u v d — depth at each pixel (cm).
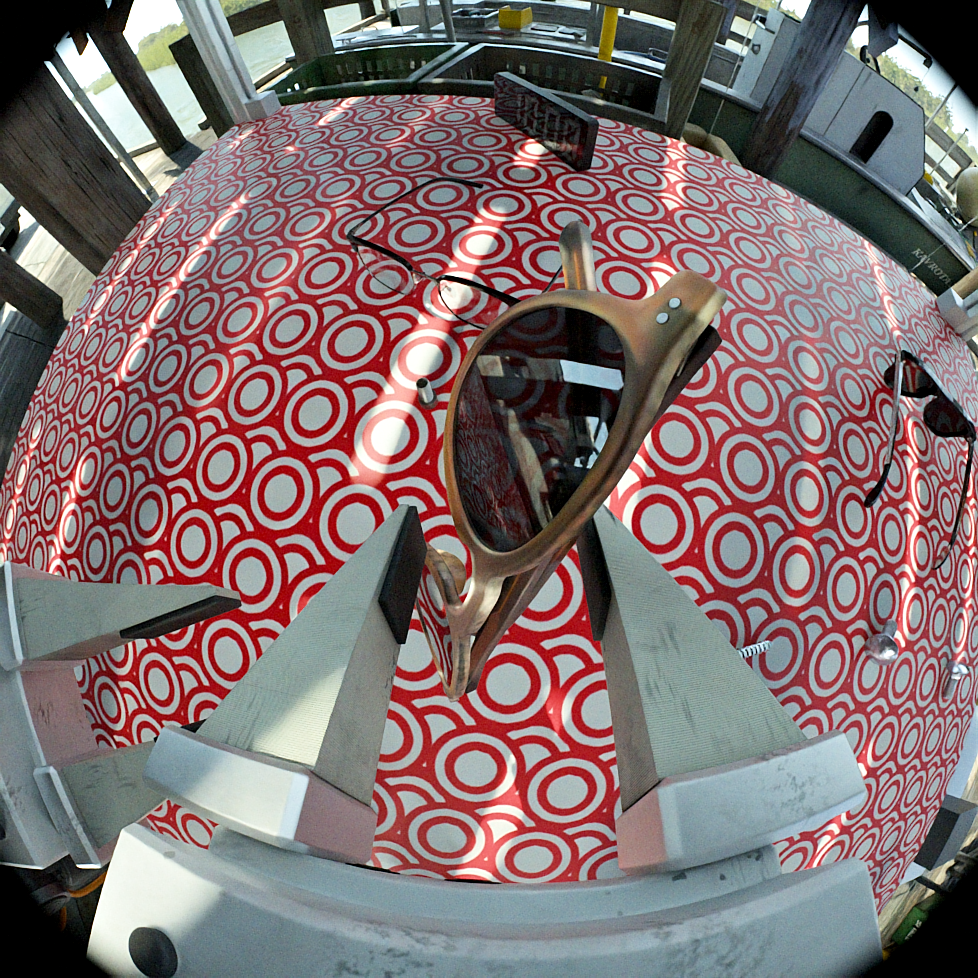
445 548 21.6
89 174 37.6
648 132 31.6
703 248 26.7
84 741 6.4
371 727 6.2
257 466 22.9
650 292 25.4
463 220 27.3
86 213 43.4
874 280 27.0
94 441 24.0
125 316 27.2
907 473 21.8
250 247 27.9
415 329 24.8
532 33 122.0
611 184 28.6
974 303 21.6
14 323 153.0
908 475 21.8
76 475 23.3
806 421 23.0
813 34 44.2
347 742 5.2
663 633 5.7
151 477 23.0
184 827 16.7
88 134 31.1
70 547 21.8
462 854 17.1
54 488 23.1
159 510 22.4
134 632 6.5
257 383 24.3
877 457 22.2
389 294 25.6
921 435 22.6
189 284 27.3
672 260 26.2
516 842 17.3
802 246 27.5
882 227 127.3
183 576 21.3
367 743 5.9
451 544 21.6
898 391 19.6
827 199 138.8
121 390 25.0
